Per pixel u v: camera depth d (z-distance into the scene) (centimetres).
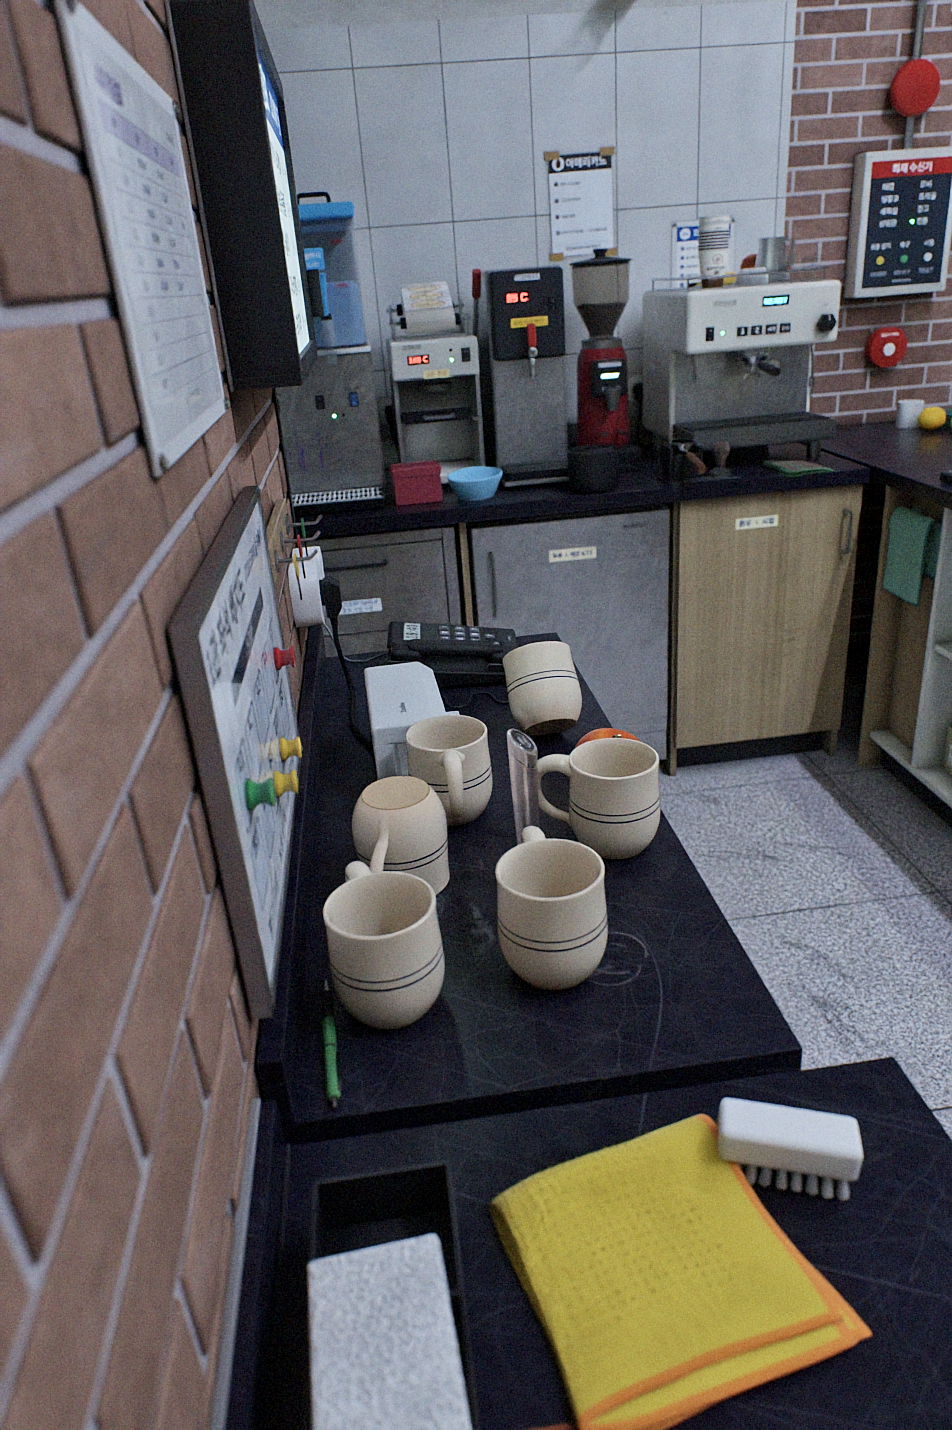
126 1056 39.6
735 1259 55.8
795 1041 72.2
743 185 289.9
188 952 52.2
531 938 75.8
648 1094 68.6
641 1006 76.8
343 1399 44.1
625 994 78.2
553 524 257.2
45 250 41.0
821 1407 49.2
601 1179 60.2
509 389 267.0
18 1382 27.5
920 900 229.8
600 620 269.9
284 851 83.3
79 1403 31.1
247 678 73.7
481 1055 73.2
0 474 33.4
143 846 46.4
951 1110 173.7
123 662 45.7
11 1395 27.1
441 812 91.2
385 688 117.1
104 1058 37.0
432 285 268.9
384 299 290.7
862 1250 56.8
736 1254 56.1
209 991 55.5
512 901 75.7
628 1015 75.9
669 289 273.7
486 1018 76.8
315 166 274.5
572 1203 59.1
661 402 284.4
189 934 52.9
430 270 289.0
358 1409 43.6
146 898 45.3
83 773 38.2
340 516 249.3
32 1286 29.5
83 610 41.4
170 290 65.2
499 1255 58.1
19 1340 28.2
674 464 256.8
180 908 51.6
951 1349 51.3
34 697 34.3
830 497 262.2
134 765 47.0
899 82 278.3
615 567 264.1
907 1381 50.1
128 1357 36.1
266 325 90.4
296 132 270.6
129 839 43.6
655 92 277.2
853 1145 58.5
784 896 235.1
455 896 92.2
